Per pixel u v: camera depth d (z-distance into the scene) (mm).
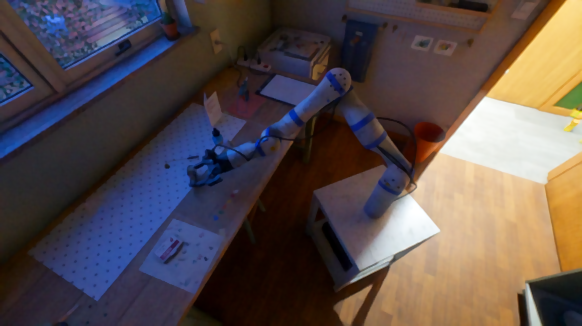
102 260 832
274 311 1391
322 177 1946
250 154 881
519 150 2115
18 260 835
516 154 2088
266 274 1510
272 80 1445
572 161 1779
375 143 826
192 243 867
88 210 945
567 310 1280
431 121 1924
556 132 2244
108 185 1013
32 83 809
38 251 851
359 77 1814
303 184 1906
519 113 2400
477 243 1628
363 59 1705
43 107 844
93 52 945
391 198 937
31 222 873
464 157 2069
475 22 1352
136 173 1049
